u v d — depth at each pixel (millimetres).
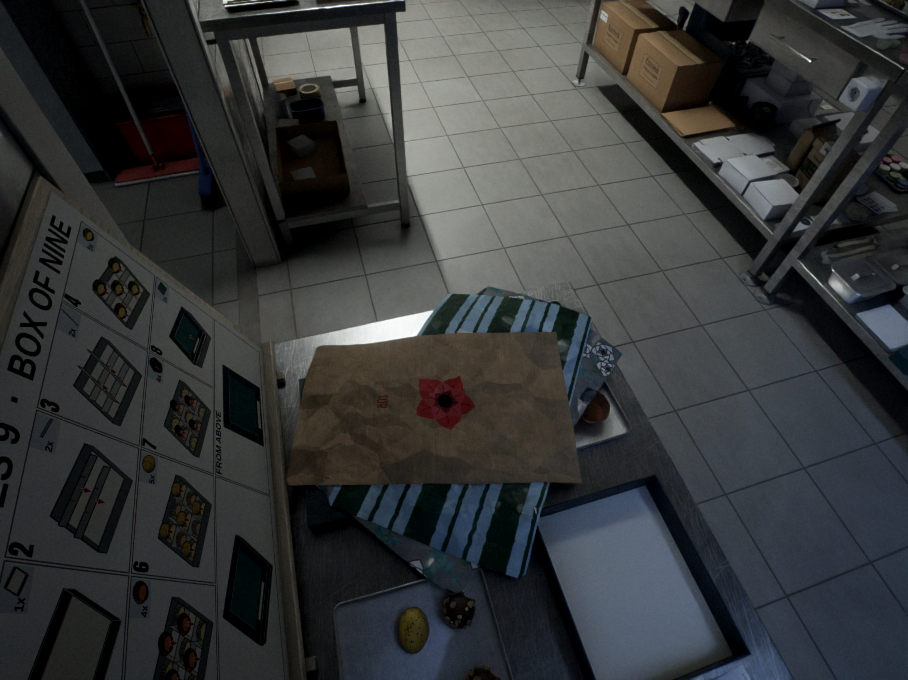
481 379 647
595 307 1936
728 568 536
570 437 601
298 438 592
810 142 1976
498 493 560
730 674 476
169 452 430
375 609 504
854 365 1797
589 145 2605
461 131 2657
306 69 3043
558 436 601
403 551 524
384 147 2552
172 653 349
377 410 617
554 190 2369
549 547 544
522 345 681
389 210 2096
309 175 2051
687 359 1798
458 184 2380
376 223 2204
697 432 1624
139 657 324
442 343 681
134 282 479
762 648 490
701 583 515
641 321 1899
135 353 441
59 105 2010
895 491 1513
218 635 395
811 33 1538
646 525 561
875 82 1364
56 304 380
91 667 292
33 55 1851
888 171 2097
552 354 675
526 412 619
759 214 1920
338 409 618
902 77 1295
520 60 3171
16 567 277
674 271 2064
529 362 665
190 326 536
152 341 469
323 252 2085
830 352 1830
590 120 2754
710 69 2246
